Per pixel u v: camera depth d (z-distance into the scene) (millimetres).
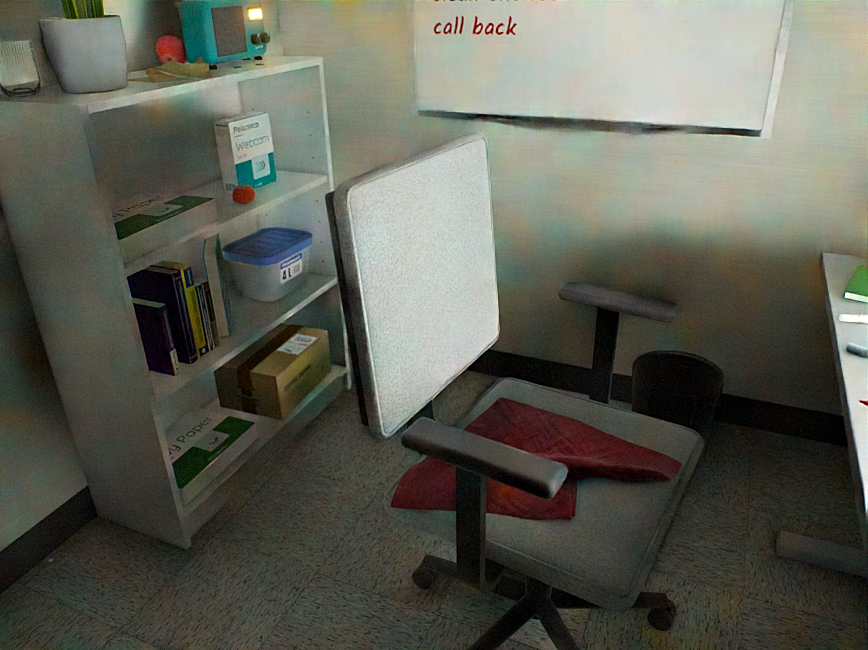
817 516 1717
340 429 2100
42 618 1482
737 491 1809
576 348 2192
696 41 1684
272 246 1958
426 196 1108
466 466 899
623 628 1436
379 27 2009
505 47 1877
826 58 1597
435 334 1198
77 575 1592
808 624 1430
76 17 1292
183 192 1844
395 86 2067
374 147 2182
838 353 1004
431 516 1109
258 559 1631
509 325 2256
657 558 1607
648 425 1299
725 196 1819
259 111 1981
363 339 1047
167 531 1663
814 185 1720
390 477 1892
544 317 2191
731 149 1764
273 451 1979
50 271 1422
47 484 1620
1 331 1451
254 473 1908
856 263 1305
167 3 1715
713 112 1735
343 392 2288
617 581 976
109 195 1624
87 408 1580
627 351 2124
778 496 1787
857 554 1547
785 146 1710
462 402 2220
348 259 997
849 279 1238
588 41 1785
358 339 1052
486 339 1370
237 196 1707
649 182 1884
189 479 1684
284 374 1968
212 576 1585
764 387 1994
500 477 875
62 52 1274
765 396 2004
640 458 1213
